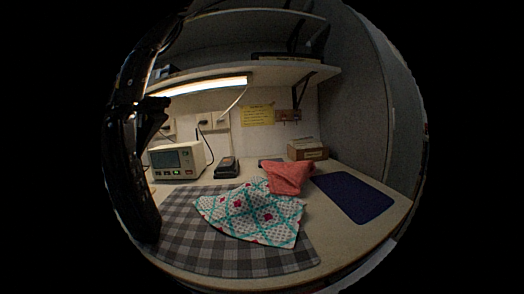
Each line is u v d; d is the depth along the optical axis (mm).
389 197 195
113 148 87
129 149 124
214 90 581
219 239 169
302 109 668
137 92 82
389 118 252
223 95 608
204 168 486
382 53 201
